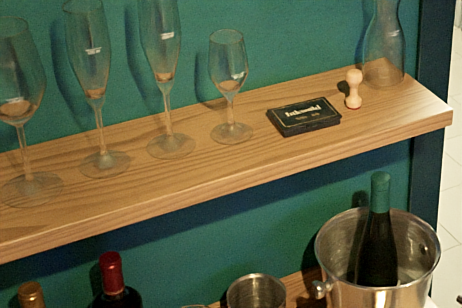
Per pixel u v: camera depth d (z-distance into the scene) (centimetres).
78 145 115.9
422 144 155.2
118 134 118.7
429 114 126.7
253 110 125.8
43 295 116.1
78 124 118.2
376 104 128.7
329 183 148.6
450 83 420.9
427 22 143.1
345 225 147.5
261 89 131.3
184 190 108.2
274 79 132.8
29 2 107.4
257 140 118.8
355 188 152.6
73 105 116.6
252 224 143.2
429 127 127.2
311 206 148.7
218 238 140.5
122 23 115.3
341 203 152.3
